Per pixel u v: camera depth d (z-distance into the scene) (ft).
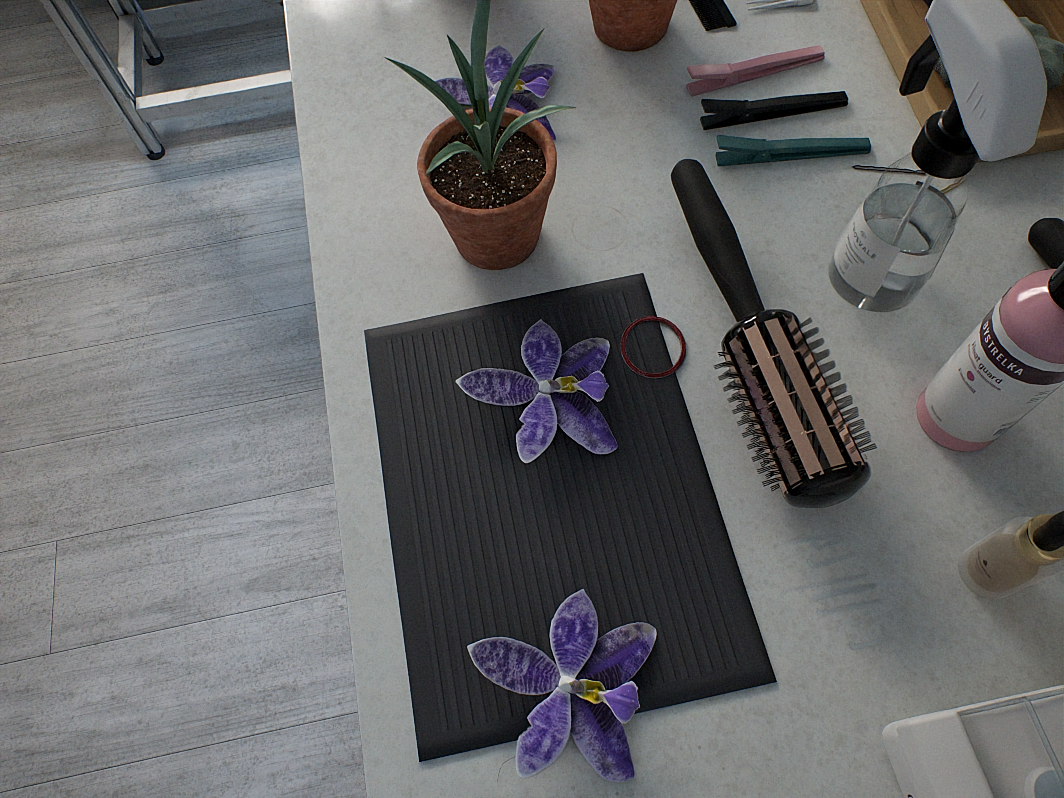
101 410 5.020
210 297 5.346
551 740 1.397
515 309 1.845
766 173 1.984
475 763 1.444
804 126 2.042
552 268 1.896
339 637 4.343
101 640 4.404
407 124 2.116
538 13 2.271
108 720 4.222
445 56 2.217
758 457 1.581
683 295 1.845
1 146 6.028
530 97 2.135
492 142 1.681
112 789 4.078
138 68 5.742
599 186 1.994
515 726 1.461
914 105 2.021
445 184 1.726
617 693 1.405
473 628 1.540
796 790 1.399
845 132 2.027
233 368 5.101
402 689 1.505
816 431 1.486
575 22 2.247
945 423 1.592
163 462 4.844
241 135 5.957
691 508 1.620
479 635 1.534
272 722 4.174
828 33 2.177
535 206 1.684
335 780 4.040
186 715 4.212
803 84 2.103
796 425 1.502
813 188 1.957
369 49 2.244
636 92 2.122
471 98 1.563
